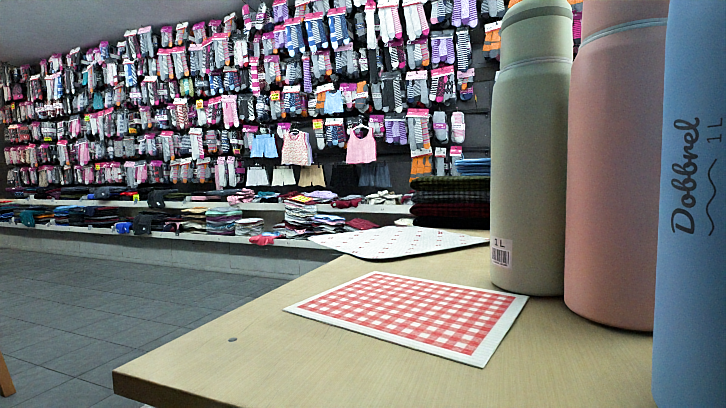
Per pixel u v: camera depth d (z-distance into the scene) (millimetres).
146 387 235
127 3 3668
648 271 283
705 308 160
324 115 3690
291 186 3952
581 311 318
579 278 319
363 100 3345
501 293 391
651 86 273
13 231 4796
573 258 326
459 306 355
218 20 3986
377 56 3314
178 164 4303
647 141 277
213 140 4012
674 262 176
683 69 169
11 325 2241
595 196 302
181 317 2347
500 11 2914
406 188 3471
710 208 157
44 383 1590
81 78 4894
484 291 400
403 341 282
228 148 4062
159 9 3815
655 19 278
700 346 163
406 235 777
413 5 3089
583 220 313
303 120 3837
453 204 903
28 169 5561
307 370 245
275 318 337
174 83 4271
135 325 2226
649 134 276
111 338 2044
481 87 3153
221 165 4015
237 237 3299
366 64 3383
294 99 3620
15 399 1473
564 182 367
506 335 293
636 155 280
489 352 262
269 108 3871
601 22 299
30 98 5225
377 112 3524
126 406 1424
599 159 298
